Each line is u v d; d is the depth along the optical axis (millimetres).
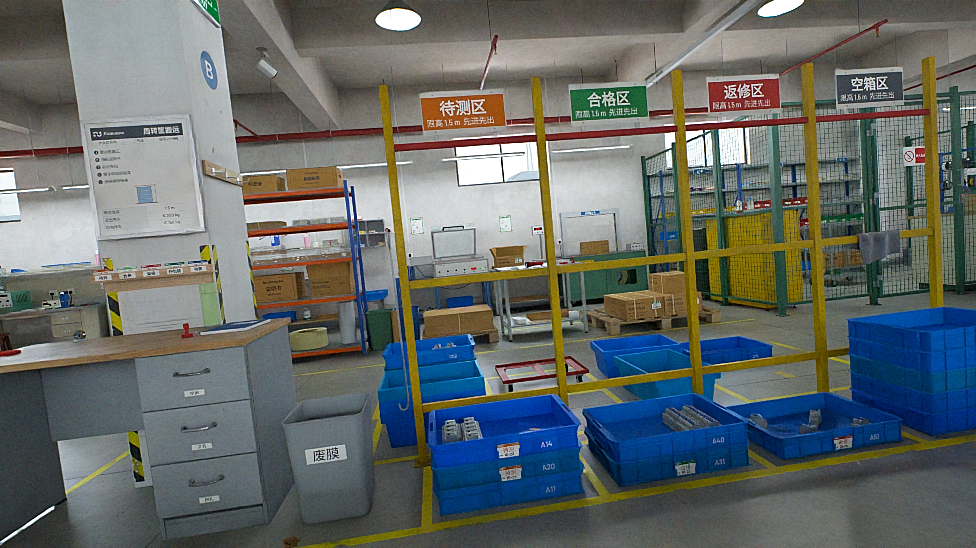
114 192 2254
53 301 6558
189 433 1830
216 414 1839
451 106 2252
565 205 7764
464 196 7546
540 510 1818
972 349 2108
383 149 7348
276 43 4207
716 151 5863
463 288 7621
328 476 1859
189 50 2325
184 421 1825
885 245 2556
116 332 2302
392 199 2222
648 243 7933
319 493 1861
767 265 5302
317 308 7346
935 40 6852
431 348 3522
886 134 8445
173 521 1856
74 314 6239
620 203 7882
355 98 7255
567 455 1891
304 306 7320
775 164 4916
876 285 5135
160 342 1910
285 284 4954
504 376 3359
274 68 4306
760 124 2445
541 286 7783
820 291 2533
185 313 2338
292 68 4744
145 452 2348
